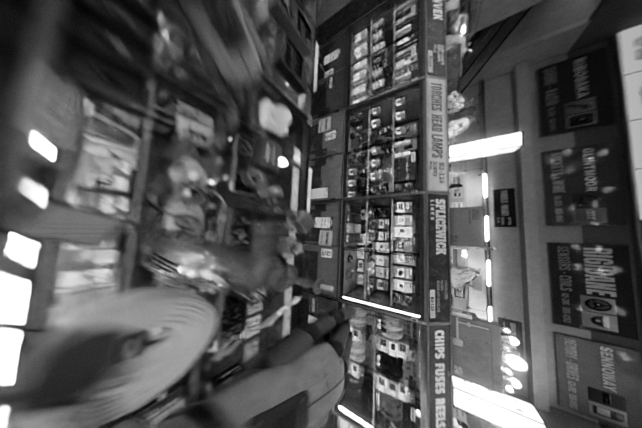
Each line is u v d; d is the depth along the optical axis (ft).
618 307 15.776
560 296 17.615
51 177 0.587
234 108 0.939
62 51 0.616
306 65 1.664
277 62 1.406
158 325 0.694
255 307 1.283
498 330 3.607
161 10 0.799
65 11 0.588
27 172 0.553
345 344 0.533
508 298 19.733
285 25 1.498
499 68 21.129
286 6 1.410
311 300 5.450
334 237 5.376
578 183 17.710
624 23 16.409
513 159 20.648
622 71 16.763
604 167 16.947
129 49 0.753
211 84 1.034
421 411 3.708
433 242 3.988
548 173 18.884
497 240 20.701
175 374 0.734
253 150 1.246
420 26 4.526
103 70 0.693
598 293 16.421
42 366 0.172
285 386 0.376
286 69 1.462
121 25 0.698
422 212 4.073
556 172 18.581
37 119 0.578
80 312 0.618
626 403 15.102
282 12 1.409
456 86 5.216
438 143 4.222
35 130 0.575
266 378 0.381
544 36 17.883
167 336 0.814
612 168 16.691
